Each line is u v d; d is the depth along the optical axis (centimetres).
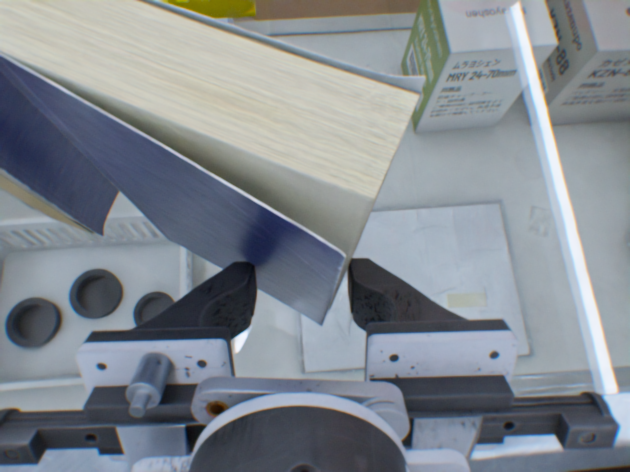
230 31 12.1
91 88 11.3
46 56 11.6
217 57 11.6
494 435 13.4
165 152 11.3
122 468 24.8
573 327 59.3
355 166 10.8
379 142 11.0
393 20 72.1
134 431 12.9
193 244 24.9
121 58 11.6
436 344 13.2
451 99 59.1
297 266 15.1
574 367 57.9
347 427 10.3
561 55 58.7
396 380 13.6
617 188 65.0
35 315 57.9
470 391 13.1
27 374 56.1
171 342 13.4
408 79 11.6
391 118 11.2
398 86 11.5
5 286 59.2
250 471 9.2
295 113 11.2
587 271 61.4
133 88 11.4
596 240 62.7
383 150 11.0
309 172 10.8
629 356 58.4
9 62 11.8
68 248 60.7
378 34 71.8
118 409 13.1
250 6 33.1
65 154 23.4
